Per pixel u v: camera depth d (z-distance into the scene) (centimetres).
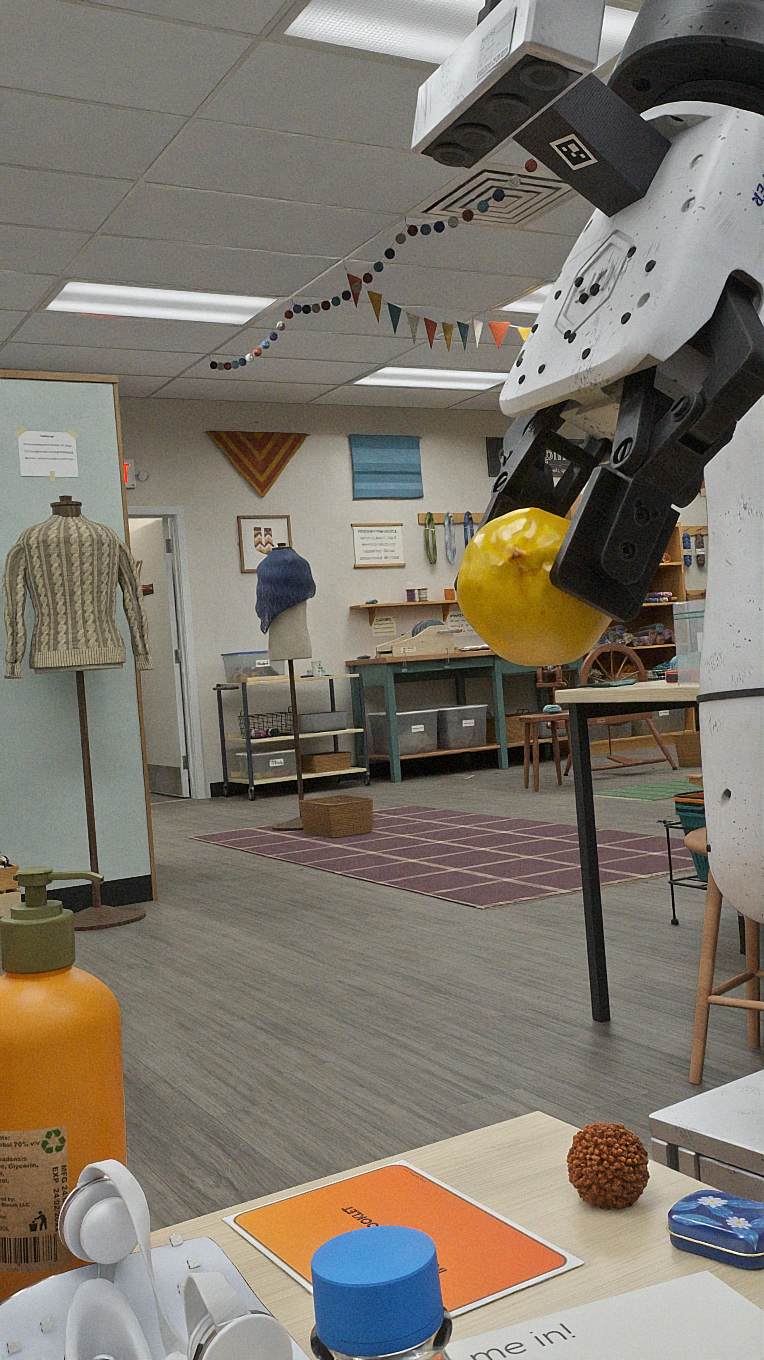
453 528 998.8
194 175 505.0
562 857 519.2
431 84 44.6
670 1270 66.2
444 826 643.2
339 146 487.5
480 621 41.4
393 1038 288.2
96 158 482.5
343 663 954.7
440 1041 283.3
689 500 39.7
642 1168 73.4
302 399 931.3
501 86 40.0
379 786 886.1
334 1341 25.2
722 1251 66.4
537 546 40.0
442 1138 226.2
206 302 673.1
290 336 754.9
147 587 536.1
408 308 714.5
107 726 488.0
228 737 896.1
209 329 726.8
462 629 1006.4
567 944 367.2
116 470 492.9
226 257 605.3
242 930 422.7
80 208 530.9
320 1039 291.8
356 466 961.7
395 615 977.7
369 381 887.2
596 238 45.3
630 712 295.7
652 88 44.6
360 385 895.8
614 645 849.8
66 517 454.9
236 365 745.4
